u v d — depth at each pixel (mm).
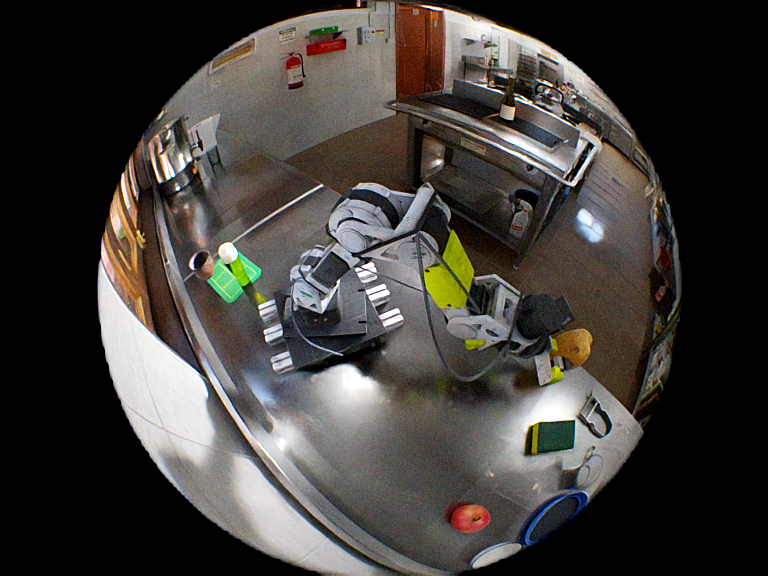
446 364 274
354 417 524
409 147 1848
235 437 403
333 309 549
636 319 1608
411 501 421
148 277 662
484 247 2007
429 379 569
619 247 2071
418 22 2759
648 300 1709
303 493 353
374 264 744
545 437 448
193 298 687
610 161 3394
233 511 179
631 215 2438
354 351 607
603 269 1902
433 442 493
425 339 622
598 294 1758
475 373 573
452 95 1656
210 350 557
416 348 610
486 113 1446
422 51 3301
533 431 483
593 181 2768
